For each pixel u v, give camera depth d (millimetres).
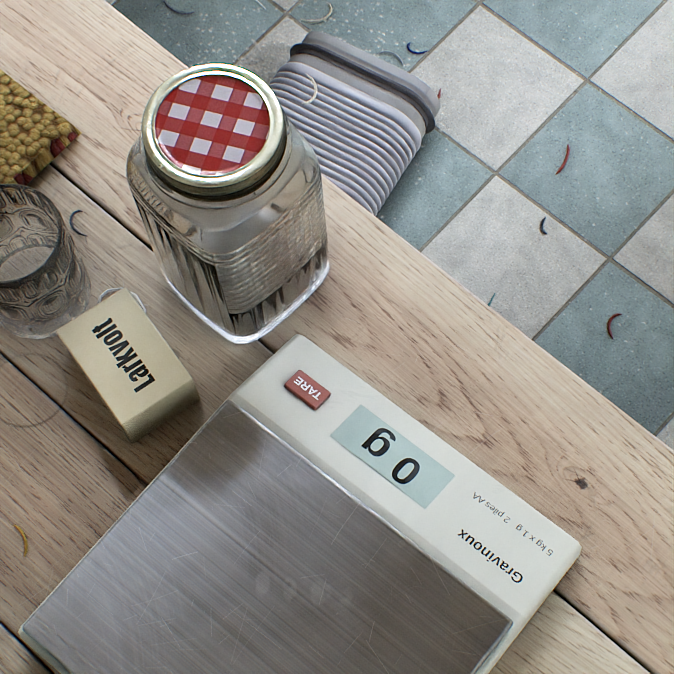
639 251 1924
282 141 876
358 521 946
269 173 877
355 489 964
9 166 1089
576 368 1865
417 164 1985
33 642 933
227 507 952
